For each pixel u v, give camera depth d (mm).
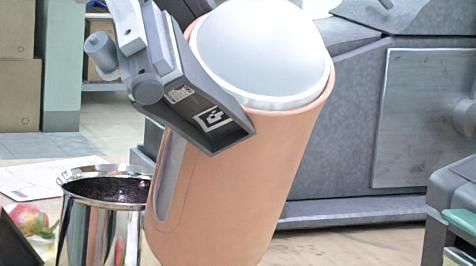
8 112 4689
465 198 833
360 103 1097
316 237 1063
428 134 1131
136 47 482
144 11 502
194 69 503
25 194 1107
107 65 500
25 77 4681
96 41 495
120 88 5127
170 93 523
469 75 1134
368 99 1099
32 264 838
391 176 1126
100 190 798
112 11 493
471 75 1135
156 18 496
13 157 4382
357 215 1077
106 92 5573
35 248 853
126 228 728
